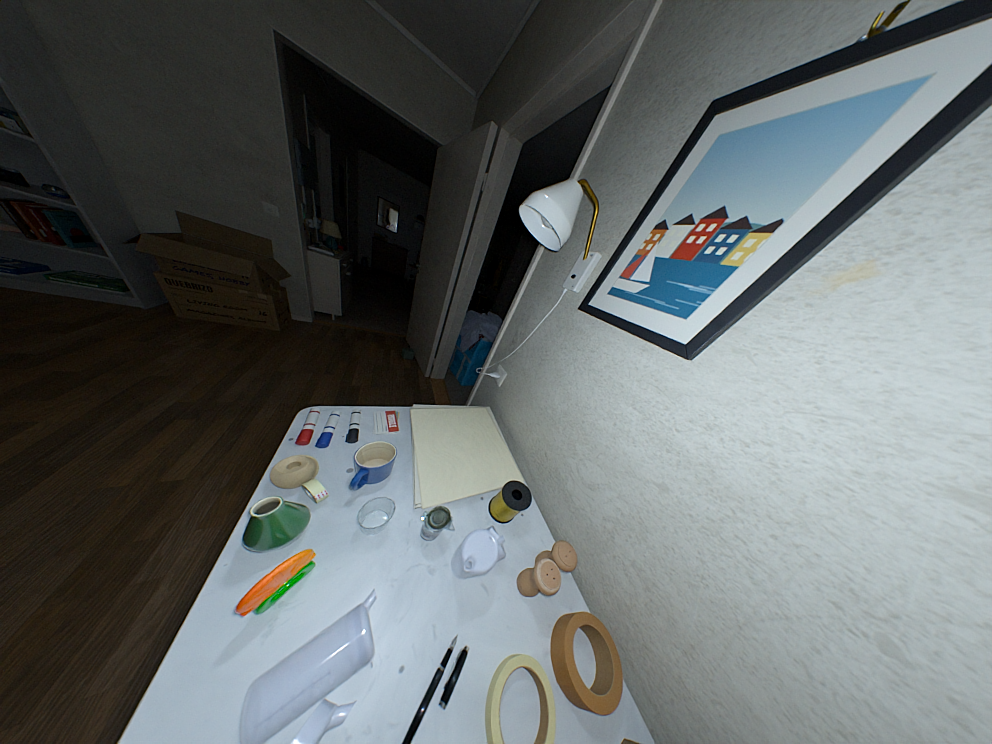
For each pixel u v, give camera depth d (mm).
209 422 1064
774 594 252
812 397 242
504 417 829
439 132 1623
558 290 626
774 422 263
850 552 215
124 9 1018
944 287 189
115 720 479
